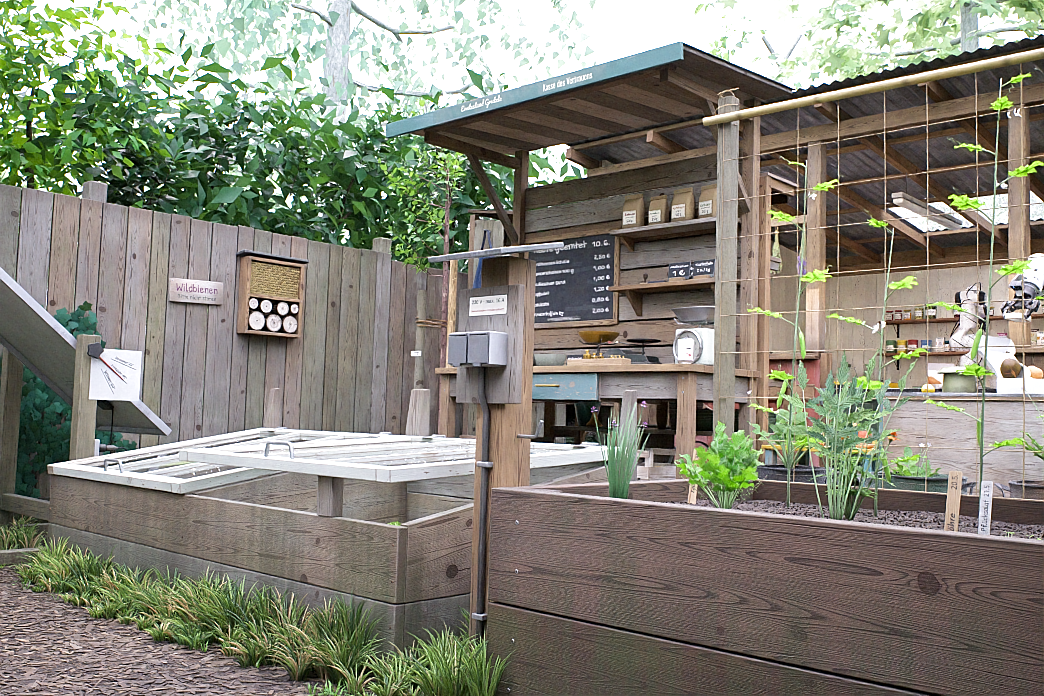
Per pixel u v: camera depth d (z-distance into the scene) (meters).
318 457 2.730
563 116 4.953
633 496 2.225
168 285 5.044
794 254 9.682
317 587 2.345
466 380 2.200
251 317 5.304
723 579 1.578
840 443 1.658
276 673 2.196
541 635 1.830
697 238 4.813
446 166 5.712
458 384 2.216
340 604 2.162
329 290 5.783
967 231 8.504
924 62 5.506
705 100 4.322
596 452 2.683
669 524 1.656
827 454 1.687
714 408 2.431
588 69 4.214
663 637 1.664
